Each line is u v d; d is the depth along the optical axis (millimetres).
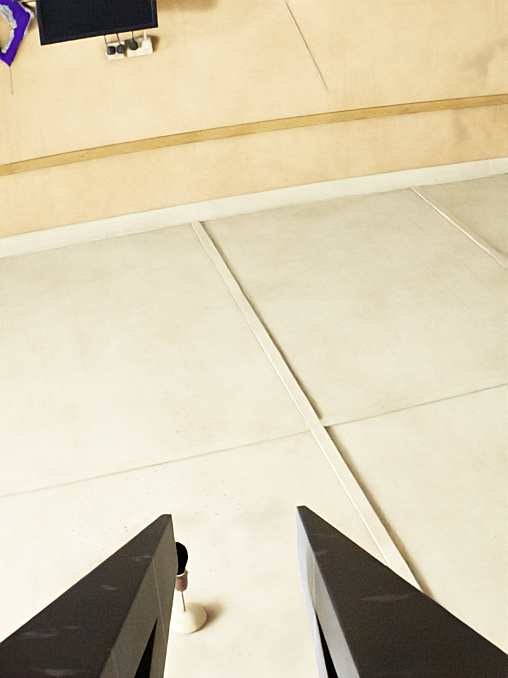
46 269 4252
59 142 4290
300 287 3944
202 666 2228
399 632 107
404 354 3438
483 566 2466
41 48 4049
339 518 2684
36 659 104
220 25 4245
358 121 4686
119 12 3816
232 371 3405
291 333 3617
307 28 4372
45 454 3024
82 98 4222
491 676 95
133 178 4487
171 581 144
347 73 4543
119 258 4301
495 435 2976
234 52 4330
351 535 2618
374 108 4667
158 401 3262
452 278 3945
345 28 4425
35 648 107
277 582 2473
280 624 2339
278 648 2268
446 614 109
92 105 4253
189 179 4575
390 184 4863
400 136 4793
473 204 4642
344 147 4733
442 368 3341
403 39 4536
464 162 4971
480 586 2401
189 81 4336
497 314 3658
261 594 2437
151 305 3881
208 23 4224
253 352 3511
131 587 122
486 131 4924
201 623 2340
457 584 2416
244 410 3187
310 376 3347
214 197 4660
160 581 136
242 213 4665
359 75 4566
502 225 4403
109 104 4276
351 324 3651
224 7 4208
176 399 3267
